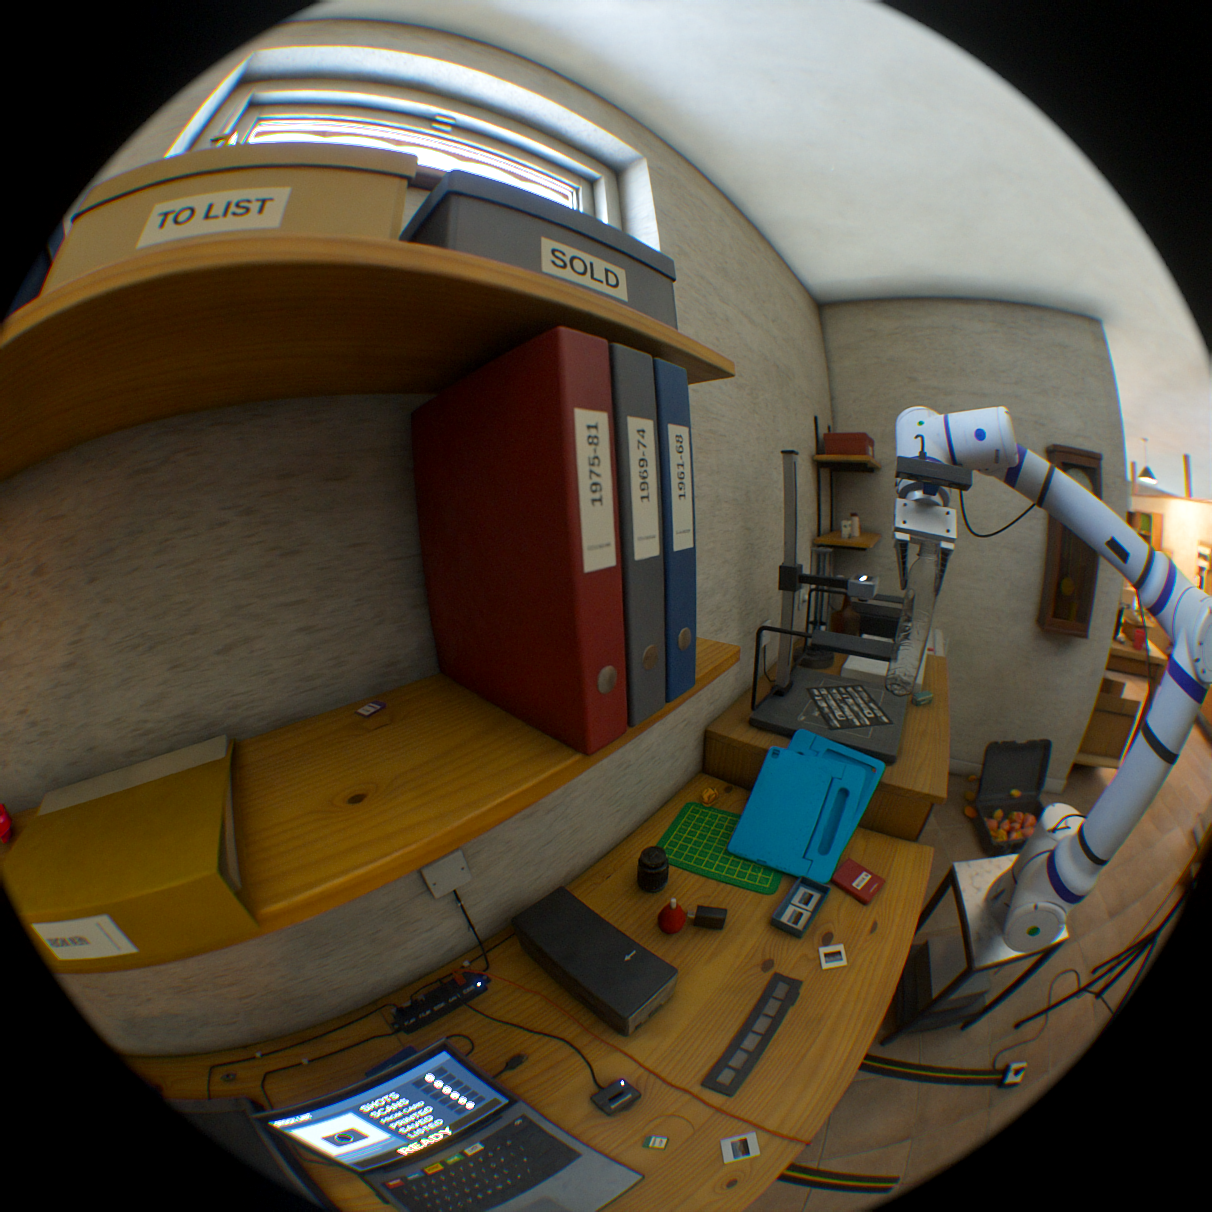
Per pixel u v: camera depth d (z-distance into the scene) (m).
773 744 0.966
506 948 0.584
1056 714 1.175
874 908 0.547
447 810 0.253
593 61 0.327
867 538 1.621
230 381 0.214
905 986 0.623
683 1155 0.165
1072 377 0.780
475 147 0.468
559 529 0.276
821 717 1.000
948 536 0.470
